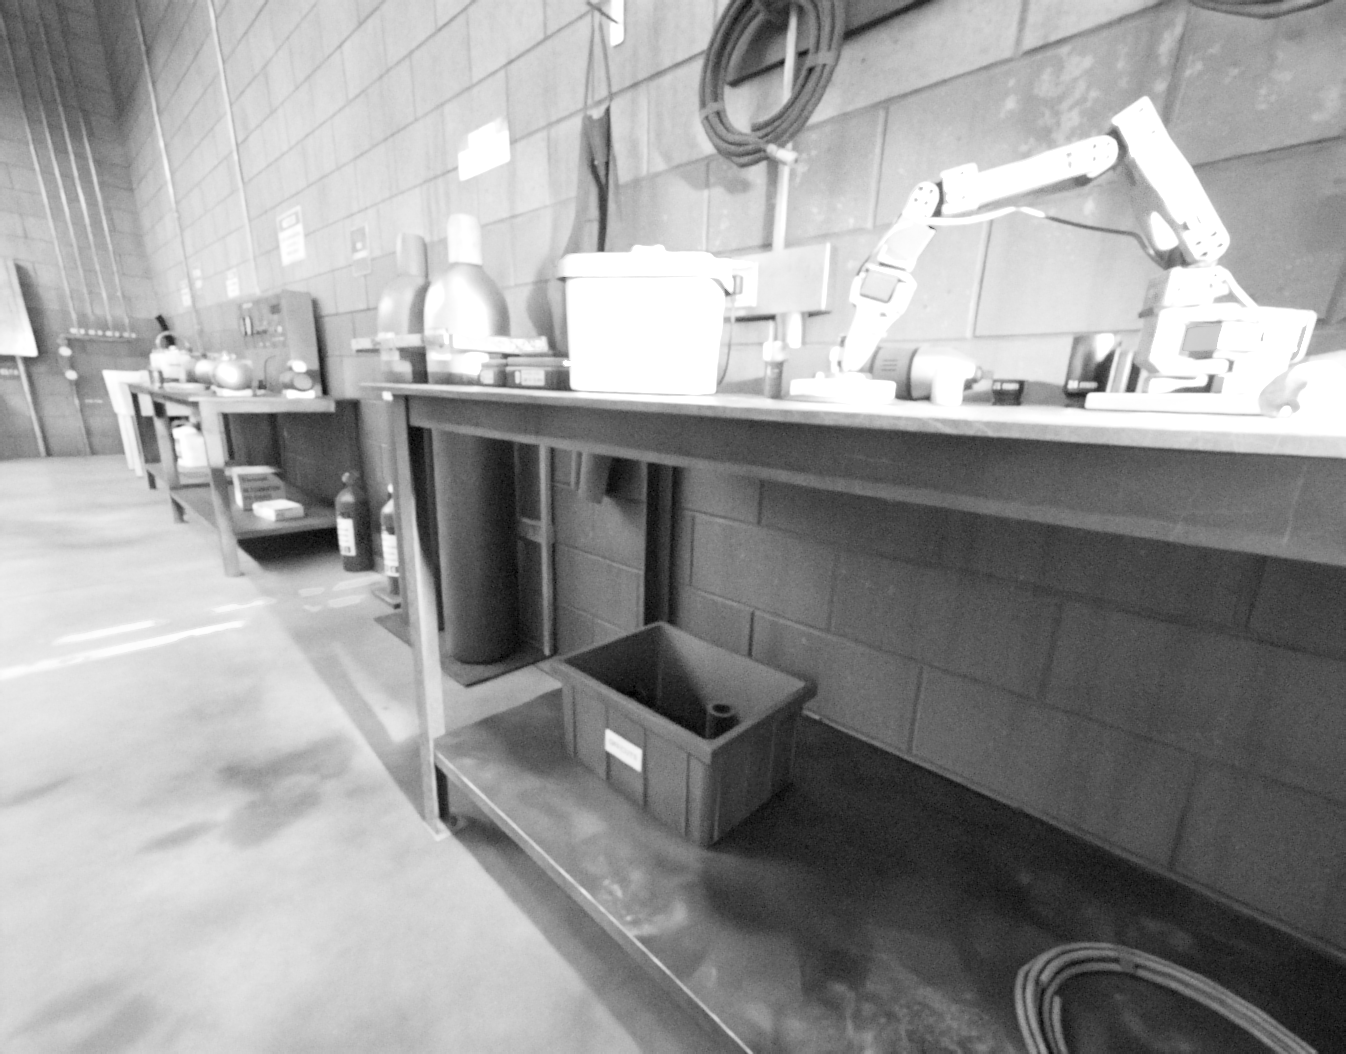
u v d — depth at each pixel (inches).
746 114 48.91
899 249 22.60
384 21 86.73
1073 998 29.15
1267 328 20.56
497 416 32.42
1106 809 38.67
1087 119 34.28
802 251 45.53
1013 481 15.51
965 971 30.11
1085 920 33.35
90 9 227.41
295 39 109.30
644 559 61.78
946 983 29.47
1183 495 13.27
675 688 51.83
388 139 92.01
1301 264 29.68
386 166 93.54
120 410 197.65
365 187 99.84
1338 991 30.43
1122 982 30.08
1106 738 38.03
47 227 228.37
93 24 228.41
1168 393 21.96
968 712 43.74
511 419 31.50
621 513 67.25
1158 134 19.76
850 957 30.54
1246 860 34.50
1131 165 20.42
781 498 52.21
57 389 236.94
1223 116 30.78
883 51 41.05
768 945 31.01
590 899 33.50
